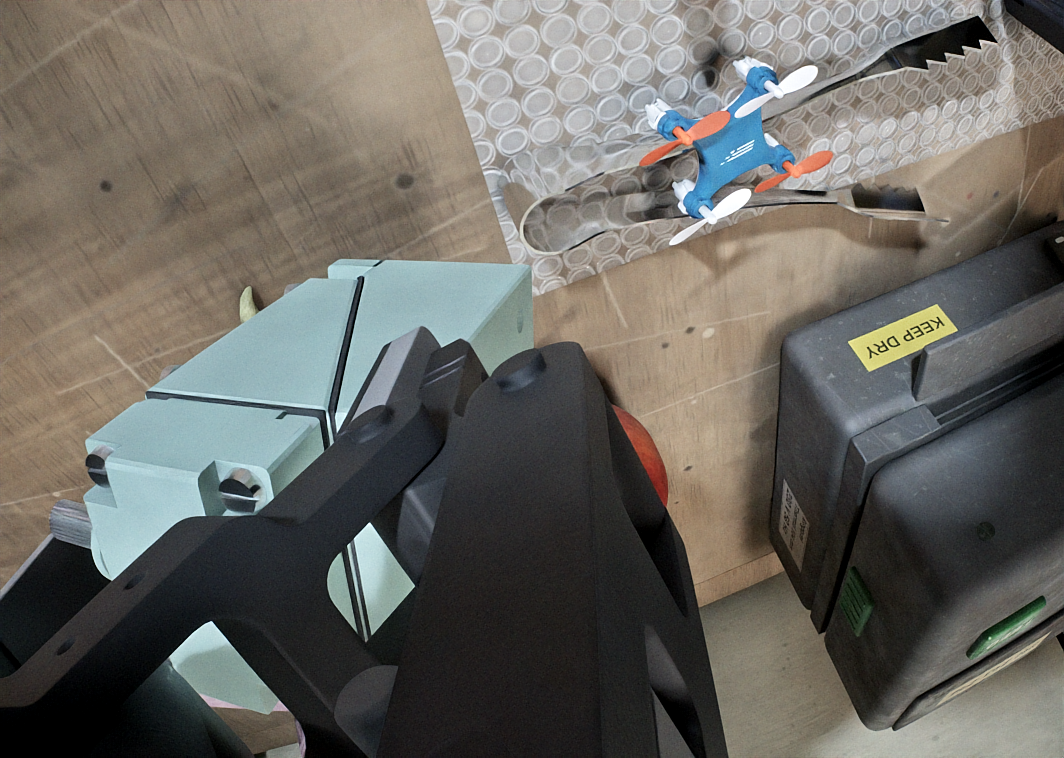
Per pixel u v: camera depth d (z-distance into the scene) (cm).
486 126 23.7
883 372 31.2
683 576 7.1
